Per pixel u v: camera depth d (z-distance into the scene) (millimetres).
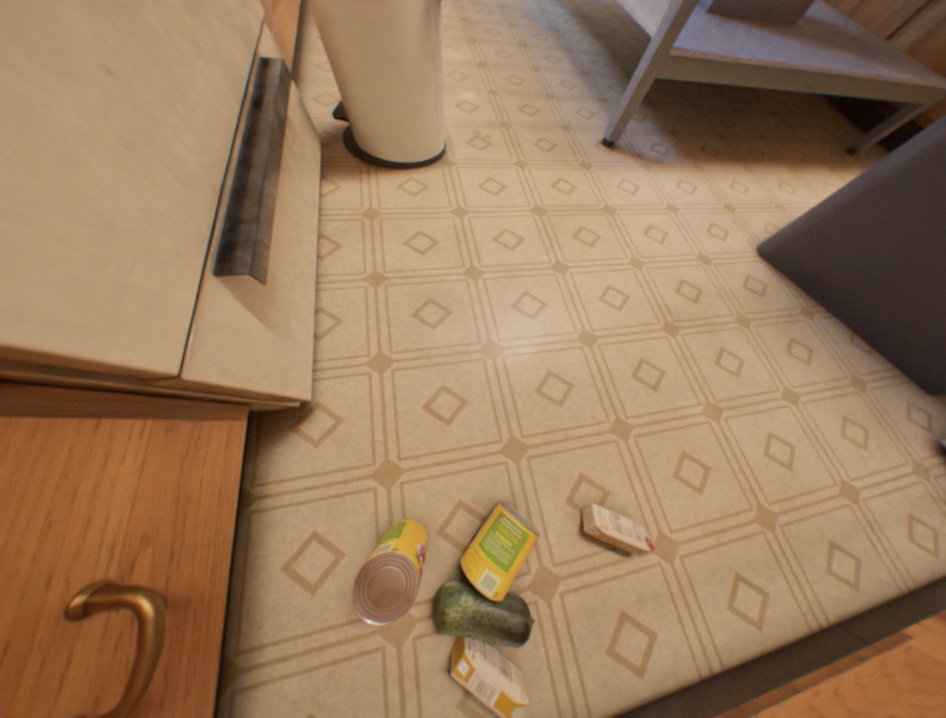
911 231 483
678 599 382
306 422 411
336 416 420
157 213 190
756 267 684
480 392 464
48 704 130
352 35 433
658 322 573
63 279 136
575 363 509
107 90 169
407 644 329
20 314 120
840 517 458
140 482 183
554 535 394
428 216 609
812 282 645
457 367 476
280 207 370
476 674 293
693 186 790
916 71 787
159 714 172
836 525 451
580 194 708
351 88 513
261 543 349
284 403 364
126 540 170
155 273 182
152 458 192
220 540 234
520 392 473
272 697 298
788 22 790
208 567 220
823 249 595
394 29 430
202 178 235
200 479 225
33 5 138
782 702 249
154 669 143
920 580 434
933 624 310
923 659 263
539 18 1145
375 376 452
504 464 423
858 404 556
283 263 355
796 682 277
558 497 414
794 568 417
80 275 143
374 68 472
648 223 697
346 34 434
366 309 498
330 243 546
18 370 140
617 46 1132
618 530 364
